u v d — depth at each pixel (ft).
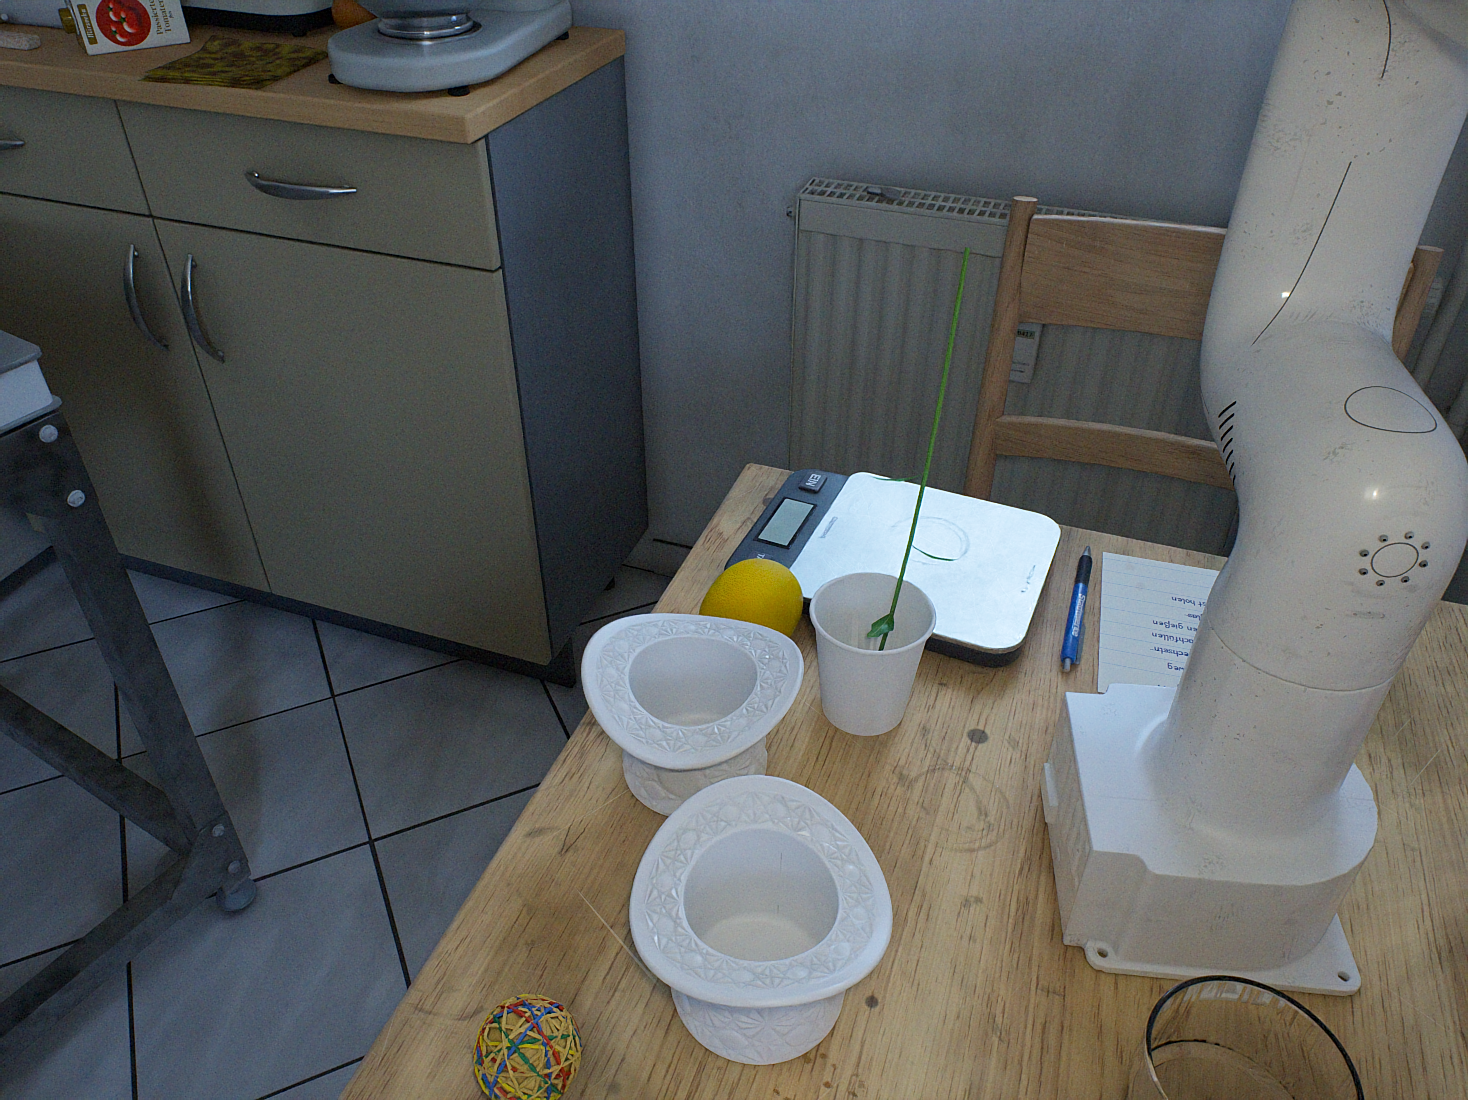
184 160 4.429
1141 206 4.490
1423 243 4.221
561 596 5.428
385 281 4.431
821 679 2.204
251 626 6.195
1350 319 1.589
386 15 3.974
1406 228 1.566
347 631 6.164
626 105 4.973
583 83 4.558
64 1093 4.132
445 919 4.720
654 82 4.888
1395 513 1.335
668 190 5.159
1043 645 2.428
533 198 4.372
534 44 4.323
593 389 5.275
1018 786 2.115
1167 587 2.583
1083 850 1.754
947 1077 1.671
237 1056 4.245
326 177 4.241
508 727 5.595
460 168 4.018
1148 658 2.393
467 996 1.773
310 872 4.907
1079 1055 1.698
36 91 4.486
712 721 2.217
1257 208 1.591
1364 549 1.361
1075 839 1.812
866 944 1.588
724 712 2.203
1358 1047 1.709
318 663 5.959
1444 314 4.171
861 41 4.496
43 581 6.505
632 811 2.066
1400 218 1.552
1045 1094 1.651
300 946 4.617
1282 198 1.563
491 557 5.142
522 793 5.259
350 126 3.982
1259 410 1.521
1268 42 4.022
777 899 1.831
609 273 5.173
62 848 5.006
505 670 5.920
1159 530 4.915
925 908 1.903
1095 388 4.636
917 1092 1.653
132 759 5.423
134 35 4.454
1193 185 4.380
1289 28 1.472
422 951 4.601
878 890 1.677
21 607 6.320
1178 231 3.458
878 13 4.415
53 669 5.922
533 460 4.843
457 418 4.719
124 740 5.522
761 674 2.004
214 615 6.268
